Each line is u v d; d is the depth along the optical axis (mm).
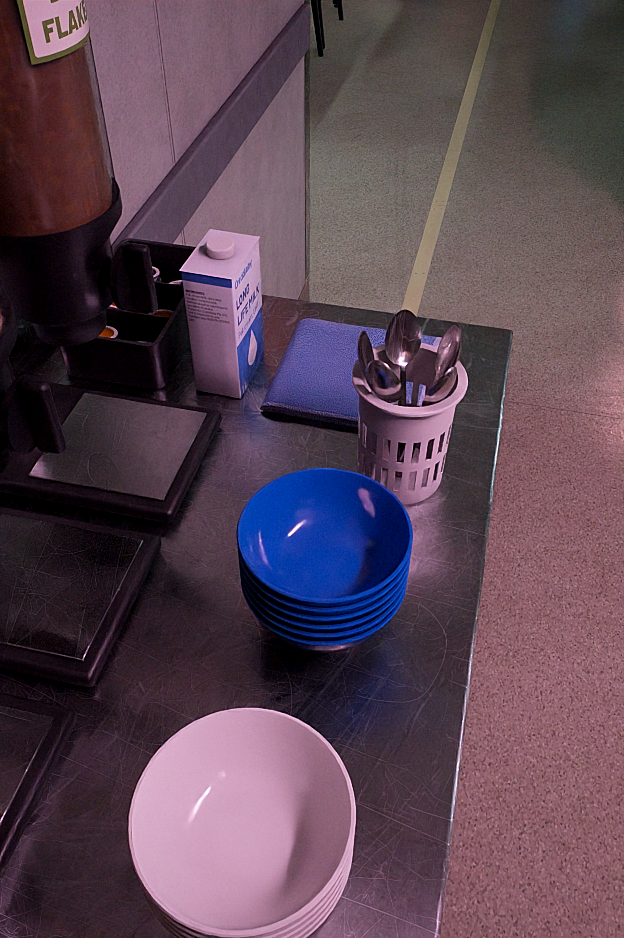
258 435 970
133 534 833
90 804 664
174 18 1344
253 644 769
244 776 615
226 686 739
